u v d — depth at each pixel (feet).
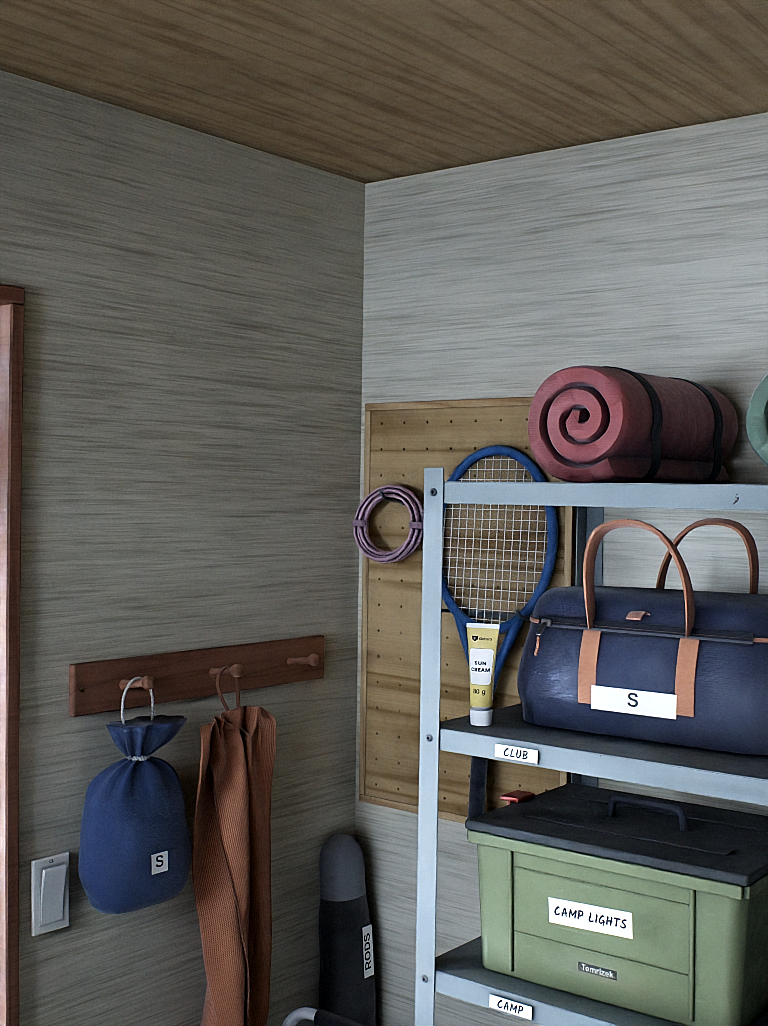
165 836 6.576
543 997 5.652
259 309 7.524
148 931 6.934
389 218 8.147
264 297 7.555
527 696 6.044
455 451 7.722
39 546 6.319
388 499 7.849
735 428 6.391
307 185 7.833
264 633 7.620
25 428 6.237
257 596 7.565
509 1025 7.566
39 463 6.308
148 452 6.870
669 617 5.631
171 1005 7.078
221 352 7.286
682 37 5.500
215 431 7.263
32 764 6.310
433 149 7.414
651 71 5.959
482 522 7.530
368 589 8.158
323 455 8.009
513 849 5.804
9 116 6.113
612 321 7.129
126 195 6.704
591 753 5.438
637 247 7.028
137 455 6.809
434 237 7.919
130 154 6.718
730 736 5.399
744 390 6.635
